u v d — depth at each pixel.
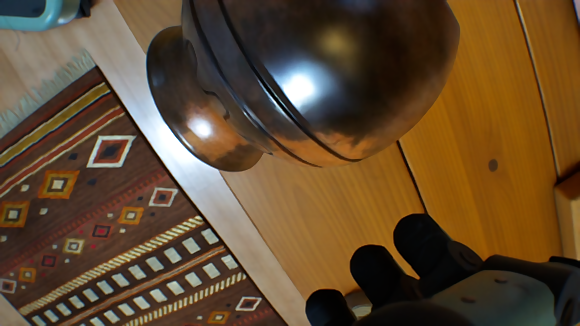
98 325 1.302
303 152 0.204
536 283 0.061
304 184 0.359
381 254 0.134
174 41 0.234
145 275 1.235
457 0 0.309
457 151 0.360
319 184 0.360
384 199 0.372
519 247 0.412
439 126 0.349
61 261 1.193
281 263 0.389
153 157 1.093
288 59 0.172
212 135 0.233
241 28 0.173
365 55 0.171
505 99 0.345
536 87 0.343
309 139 0.195
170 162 1.108
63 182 1.095
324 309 0.133
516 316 0.053
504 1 0.311
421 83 0.189
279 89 0.179
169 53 0.231
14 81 0.979
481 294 0.058
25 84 0.986
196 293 1.276
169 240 1.194
